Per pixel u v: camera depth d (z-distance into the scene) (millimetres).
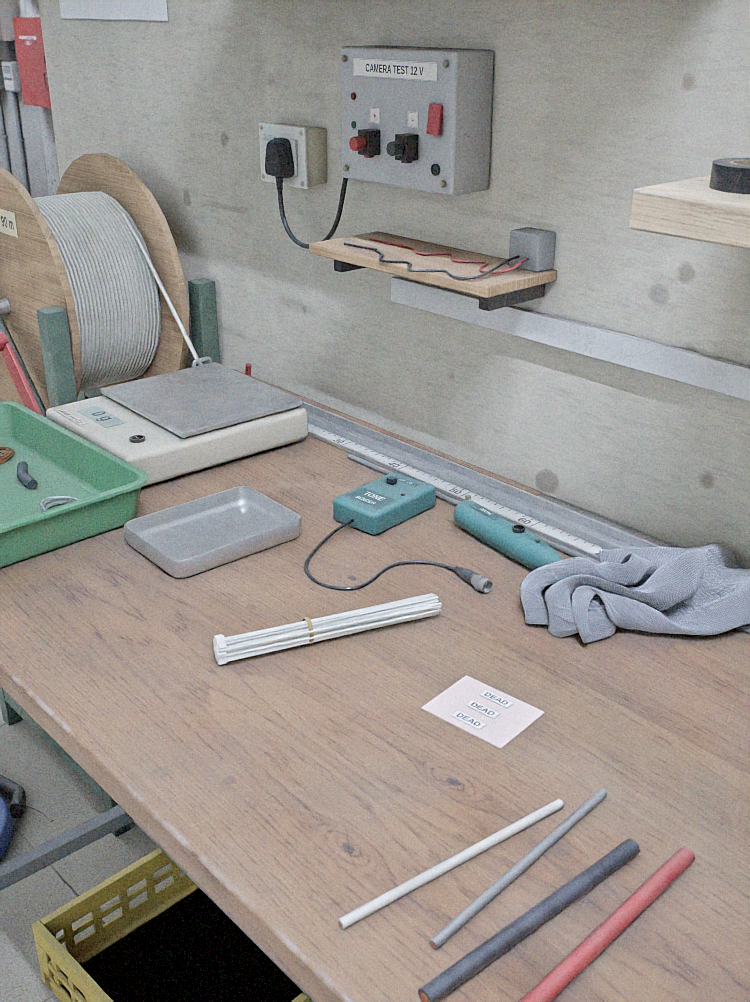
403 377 1353
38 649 910
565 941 627
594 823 717
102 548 1077
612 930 622
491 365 1232
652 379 1071
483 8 1097
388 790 747
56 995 1504
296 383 1529
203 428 1228
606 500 1160
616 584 918
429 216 1239
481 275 1074
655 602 925
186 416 1258
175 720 820
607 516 1166
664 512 1107
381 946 624
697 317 1013
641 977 604
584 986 598
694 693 850
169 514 1112
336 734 804
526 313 1148
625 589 920
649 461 1103
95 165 1657
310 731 807
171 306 1583
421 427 1354
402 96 1135
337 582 1013
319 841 702
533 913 632
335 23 1264
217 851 694
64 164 1862
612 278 1073
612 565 933
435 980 589
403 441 1335
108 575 1027
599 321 1100
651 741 795
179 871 1661
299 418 1308
